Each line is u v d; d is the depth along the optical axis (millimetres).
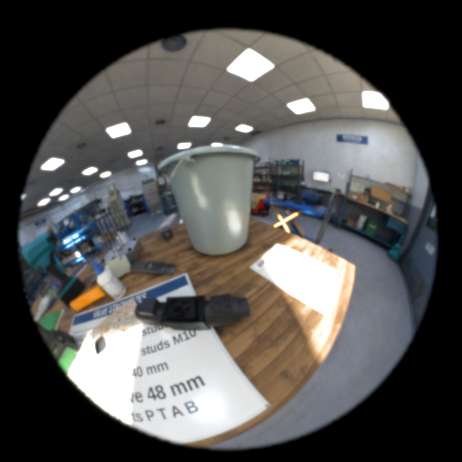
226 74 567
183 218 271
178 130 2408
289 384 54
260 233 413
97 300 153
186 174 183
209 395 53
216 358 102
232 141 4276
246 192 243
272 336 124
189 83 673
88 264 287
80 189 2623
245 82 752
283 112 1583
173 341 120
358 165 1217
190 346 116
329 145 1615
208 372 83
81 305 110
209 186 196
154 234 500
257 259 289
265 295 194
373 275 735
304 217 2802
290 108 1338
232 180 202
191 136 3119
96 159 1607
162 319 116
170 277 251
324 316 125
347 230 1938
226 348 117
